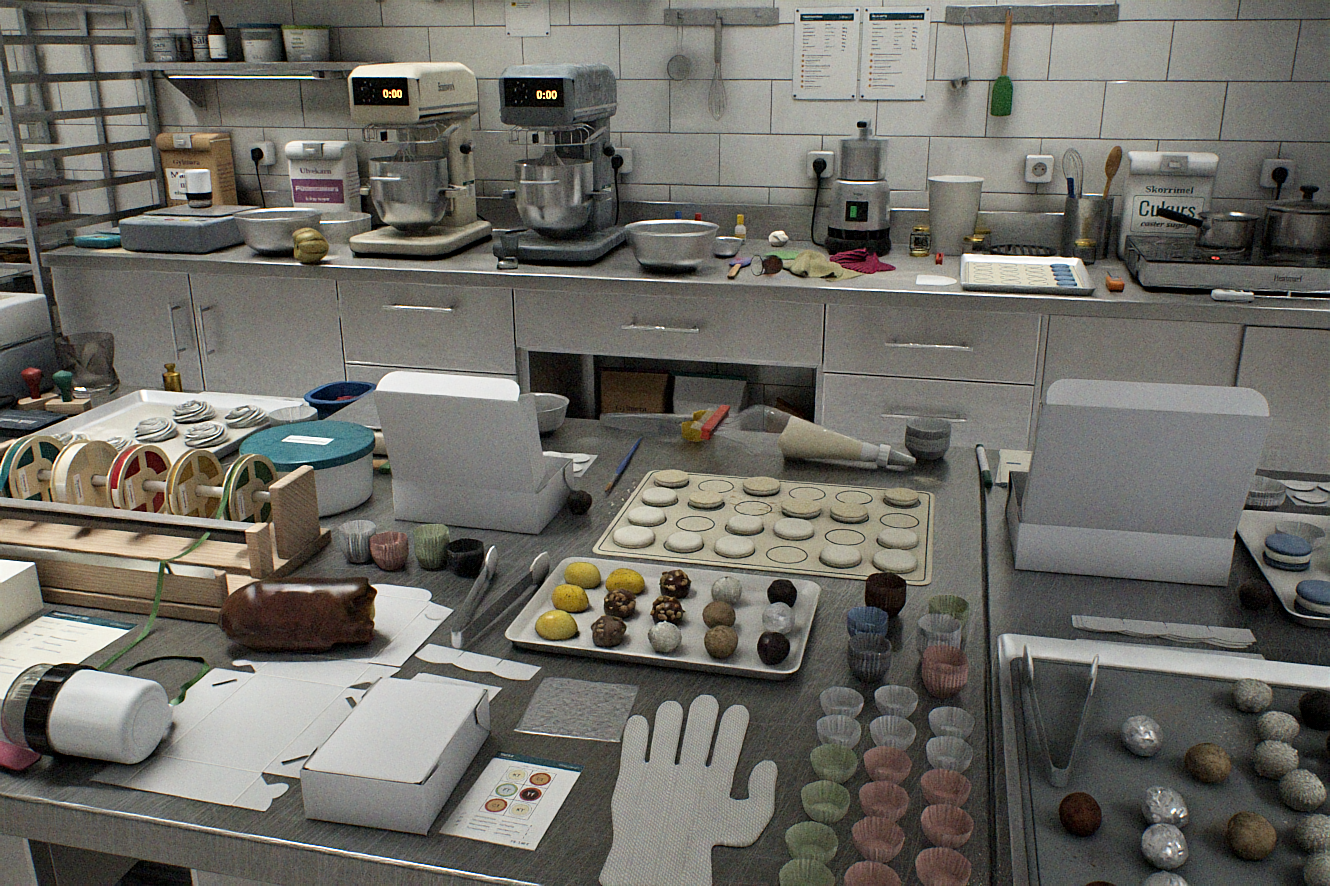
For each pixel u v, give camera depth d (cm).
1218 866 78.6
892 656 106.6
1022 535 122.8
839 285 273.3
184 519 120.2
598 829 83.1
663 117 336.9
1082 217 300.7
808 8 317.4
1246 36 294.4
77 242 328.7
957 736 92.7
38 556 116.2
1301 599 113.3
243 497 123.8
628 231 287.7
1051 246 320.5
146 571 113.6
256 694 100.5
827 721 94.4
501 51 342.2
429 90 301.1
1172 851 77.0
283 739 93.9
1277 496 137.3
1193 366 263.9
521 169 297.5
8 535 129.9
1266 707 96.1
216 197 363.8
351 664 105.4
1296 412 259.4
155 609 111.8
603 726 95.7
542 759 91.1
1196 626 111.4
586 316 291.1
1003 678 100.1
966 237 304.0
